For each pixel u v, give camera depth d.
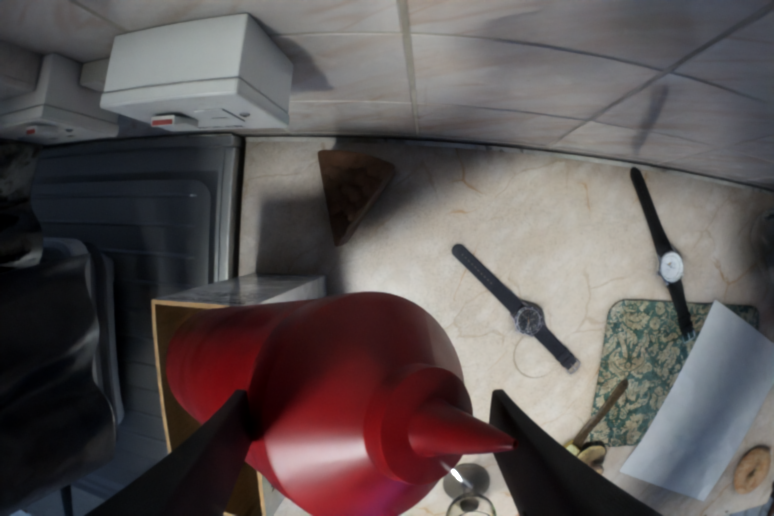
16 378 0.251
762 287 0.523
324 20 0.212
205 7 0.187
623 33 0.182
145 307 0.592
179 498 0.073
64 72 0.224
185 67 0.202
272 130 0.528
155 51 0.203
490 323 0.564
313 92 0.356
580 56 0.225
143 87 0.204
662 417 0.549
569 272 0.550
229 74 0.201
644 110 0.301
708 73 0.198
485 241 0.556
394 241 0.565
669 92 0.248
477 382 0.571
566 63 0.240
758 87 0.190
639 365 0.547
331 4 0.192
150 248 0.583
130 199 0.580
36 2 0.141
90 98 0.258
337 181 0.498
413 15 0.202
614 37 0.190
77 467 0.318
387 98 0.367
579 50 0.218
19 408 0.281
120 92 0.205
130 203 0.581
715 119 0.276
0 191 0.287
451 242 0.559
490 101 0.350
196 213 0.573
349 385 0.127
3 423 0.253
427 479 0.124
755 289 0.525
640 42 0.187
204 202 0.571
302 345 0.132
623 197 0.535
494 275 0.558
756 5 0.112
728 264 0.527
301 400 0.125
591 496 0.071
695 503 0.559
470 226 0.556
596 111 0.332
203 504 0.084
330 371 0.128
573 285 0.551
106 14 0.175
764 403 0.536
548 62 0.244
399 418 0.121
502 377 0.568
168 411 0.370
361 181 0.497
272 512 0.377
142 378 0.603
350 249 0.570
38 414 0.297
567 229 0.545
